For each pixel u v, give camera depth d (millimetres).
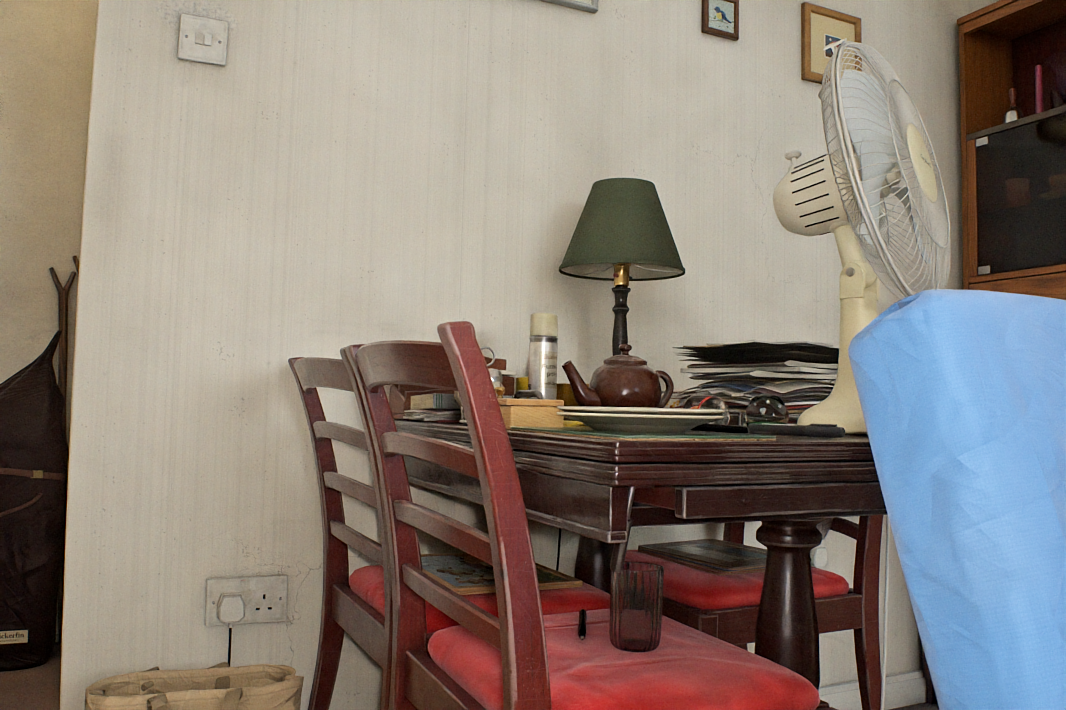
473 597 1361
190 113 1613
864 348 678
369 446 1250
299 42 1706
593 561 1631
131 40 1574
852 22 2328
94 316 1530
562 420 1196
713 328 2103
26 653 2415
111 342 1540
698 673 988
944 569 600
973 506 585
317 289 1702
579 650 1071
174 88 1602
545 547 1888
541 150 1925
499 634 862
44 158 2752
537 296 1905
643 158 2038
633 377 1440
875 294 1323
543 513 1047
